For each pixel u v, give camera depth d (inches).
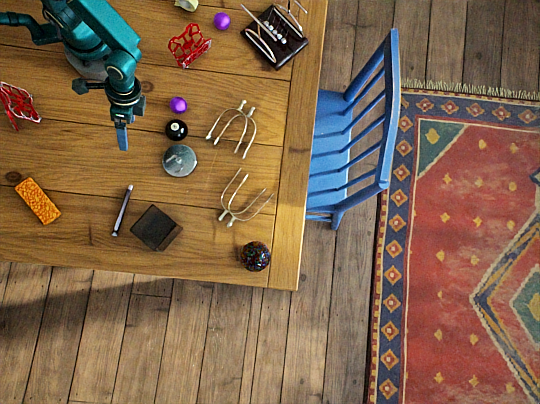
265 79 49.89
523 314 75.00
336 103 61.80
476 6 84.01
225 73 50.07
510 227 77.28
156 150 48.40
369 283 75.67
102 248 46.66
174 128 47.61
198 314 74.46
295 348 73.82
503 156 79.25
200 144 48.58
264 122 49.10
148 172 48.00
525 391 73.10
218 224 47.22
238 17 50.99
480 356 73.84
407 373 73.24
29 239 46.71
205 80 49.77
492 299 75.32
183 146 47.98
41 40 46.48
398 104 44.30
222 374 73.03
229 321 74.34
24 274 75.15
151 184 47.80
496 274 75.98
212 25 50.79
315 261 76.11
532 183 78.57
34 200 46.75
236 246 46.88
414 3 83.97
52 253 46.52
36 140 48.38
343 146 60.83
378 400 72.52
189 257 46.63
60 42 50.17
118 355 73.29
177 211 47.38
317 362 73.53
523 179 78.65
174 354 73.42
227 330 74.11
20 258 46.40
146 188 47.72
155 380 72.77
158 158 48.26
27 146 48.26
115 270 46.32
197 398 72.42
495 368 73.58
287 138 48.83
